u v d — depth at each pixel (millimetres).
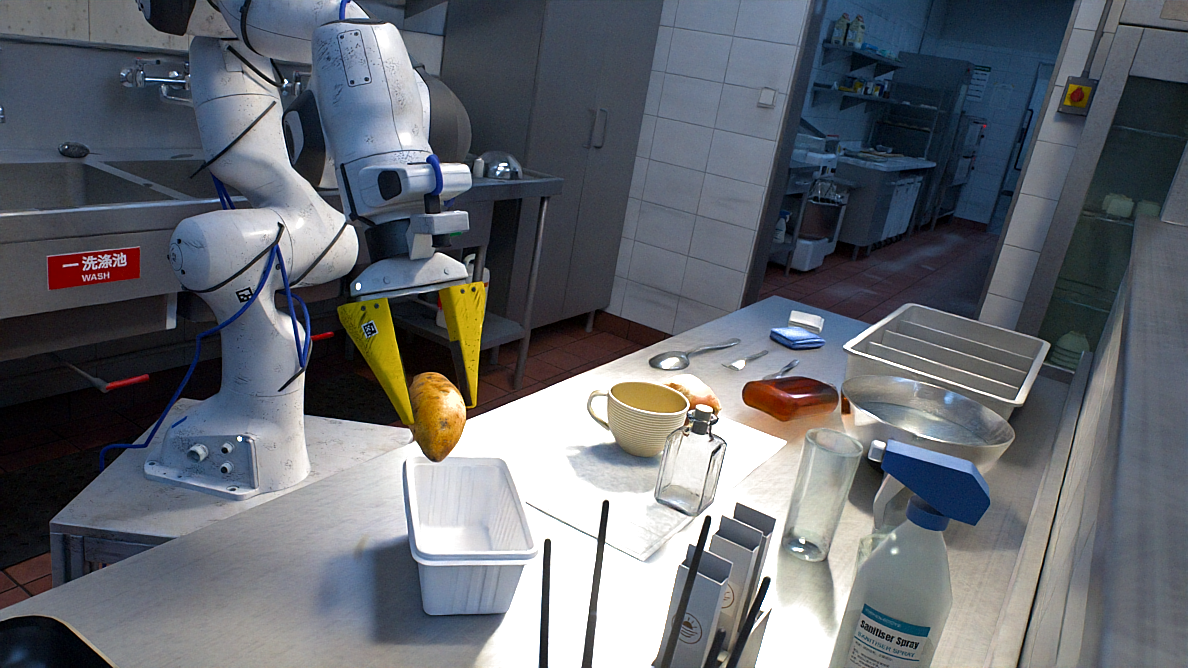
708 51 3845
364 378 3340
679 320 4180
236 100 1087
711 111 3891
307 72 2980
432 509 897
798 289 6072
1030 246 3285
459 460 896
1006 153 10495
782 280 6264
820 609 877
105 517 1075
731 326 1801
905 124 9201
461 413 754
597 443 1156
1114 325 1309
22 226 1690
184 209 1973
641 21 3782
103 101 2433
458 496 902
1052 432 1502
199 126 1107
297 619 735
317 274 1157
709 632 595
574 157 3669
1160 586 266
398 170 684
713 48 3830
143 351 2731
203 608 729
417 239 724
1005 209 13968
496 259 3574
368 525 887
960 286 7155
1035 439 1454
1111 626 240
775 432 1298
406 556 847
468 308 786
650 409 1189
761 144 3792
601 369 1433
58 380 2608
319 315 3314
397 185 688
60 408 2642
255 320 1107
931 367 1543
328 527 872
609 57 3657
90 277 1839
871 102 8821
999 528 1116
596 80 3629
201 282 1046
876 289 6508
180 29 1024
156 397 2914
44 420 2611
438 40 3505
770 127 3755
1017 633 751
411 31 3370
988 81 10456
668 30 3932
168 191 2119
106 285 1877
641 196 4168
